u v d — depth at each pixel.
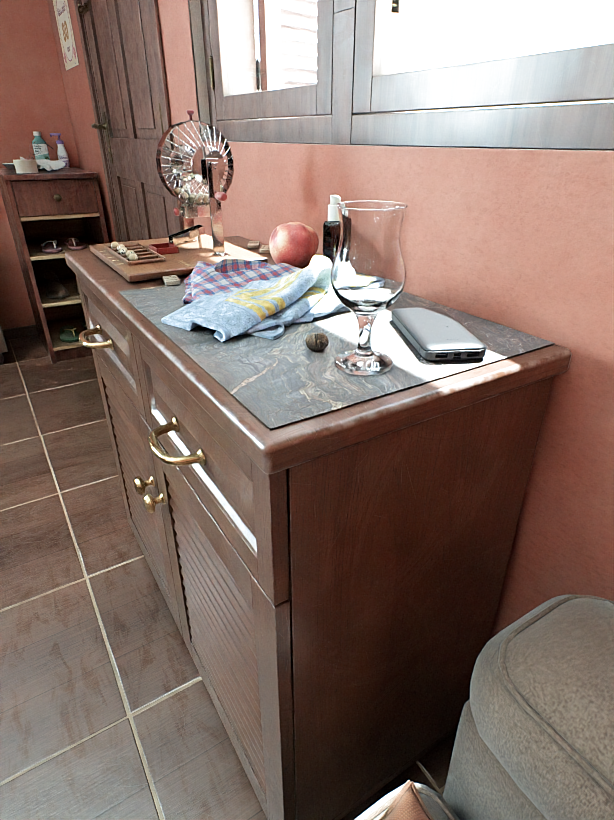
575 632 0.476
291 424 0.436
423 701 0.793
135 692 1.067
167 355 0.583
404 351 0.579
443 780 0.924
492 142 0.672
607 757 0.390
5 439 1.947
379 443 0.496
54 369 2.526
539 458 0.695
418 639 0.703
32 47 2.450
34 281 2.394
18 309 2.850
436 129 0.742
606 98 0.547
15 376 2.452
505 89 0.639
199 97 1.322
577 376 0.618
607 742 0.395
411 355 0.568
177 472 0.736
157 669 1.112
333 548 0.523
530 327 0.656
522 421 0.620
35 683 1.085
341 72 0.881
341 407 0.459
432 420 0.526
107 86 1.967
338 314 0.698
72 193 2.334
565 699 0.423
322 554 0.518
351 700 0.670
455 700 0.861
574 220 0.575
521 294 0.655
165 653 1.146
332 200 0.806
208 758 0.955
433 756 0.959
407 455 0.527
